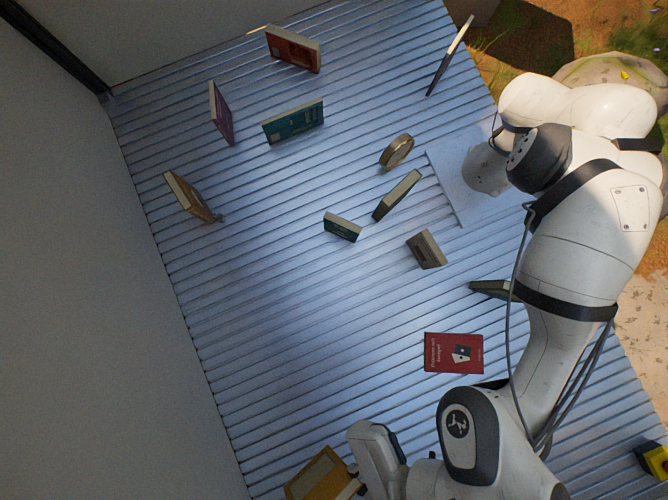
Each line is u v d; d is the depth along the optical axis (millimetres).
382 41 1111
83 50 937
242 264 1020
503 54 2014
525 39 2025
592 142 426
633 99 434
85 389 553
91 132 927
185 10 948
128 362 682
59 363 526
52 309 555
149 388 712
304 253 1034
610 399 967
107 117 1066
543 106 658
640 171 415
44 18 820
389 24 1110
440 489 397
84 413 532
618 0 2051
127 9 880
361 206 1051
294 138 1066
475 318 997
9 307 484
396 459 466
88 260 693
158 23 952
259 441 961
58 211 667
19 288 512
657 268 1859
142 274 877
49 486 435
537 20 2039
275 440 960
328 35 1106
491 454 363
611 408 964
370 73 1090
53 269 593
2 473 391
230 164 1057
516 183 478
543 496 325
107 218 826
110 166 951
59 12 821
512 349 985
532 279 390
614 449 951
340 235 997
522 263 410
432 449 954
